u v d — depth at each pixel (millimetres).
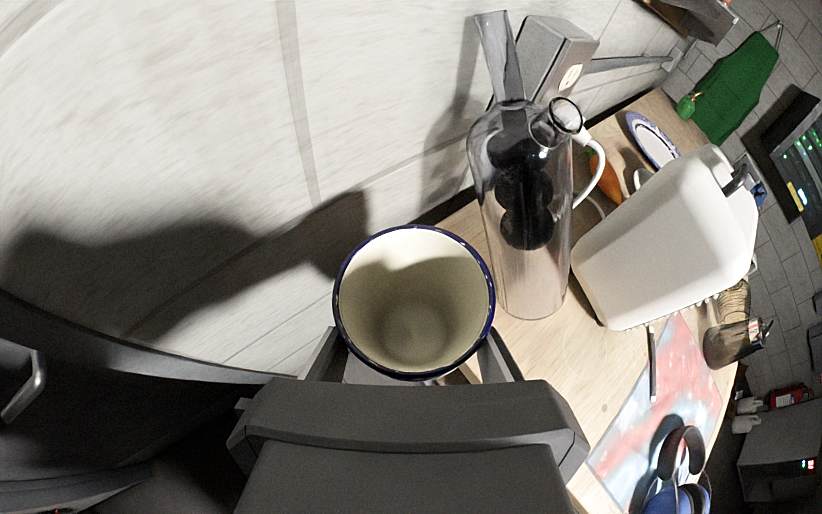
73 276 92
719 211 137
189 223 141
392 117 189
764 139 615
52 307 86
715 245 143
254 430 66
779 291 806
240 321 282
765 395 933
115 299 129
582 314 323
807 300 561
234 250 190
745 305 285
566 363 295
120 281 125
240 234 182
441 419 72
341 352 140
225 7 67
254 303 273
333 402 78
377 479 57
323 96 138
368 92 156
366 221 297
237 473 844
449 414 74
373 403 79
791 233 646
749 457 761
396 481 56
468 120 255
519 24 169
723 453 968
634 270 232
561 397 84
